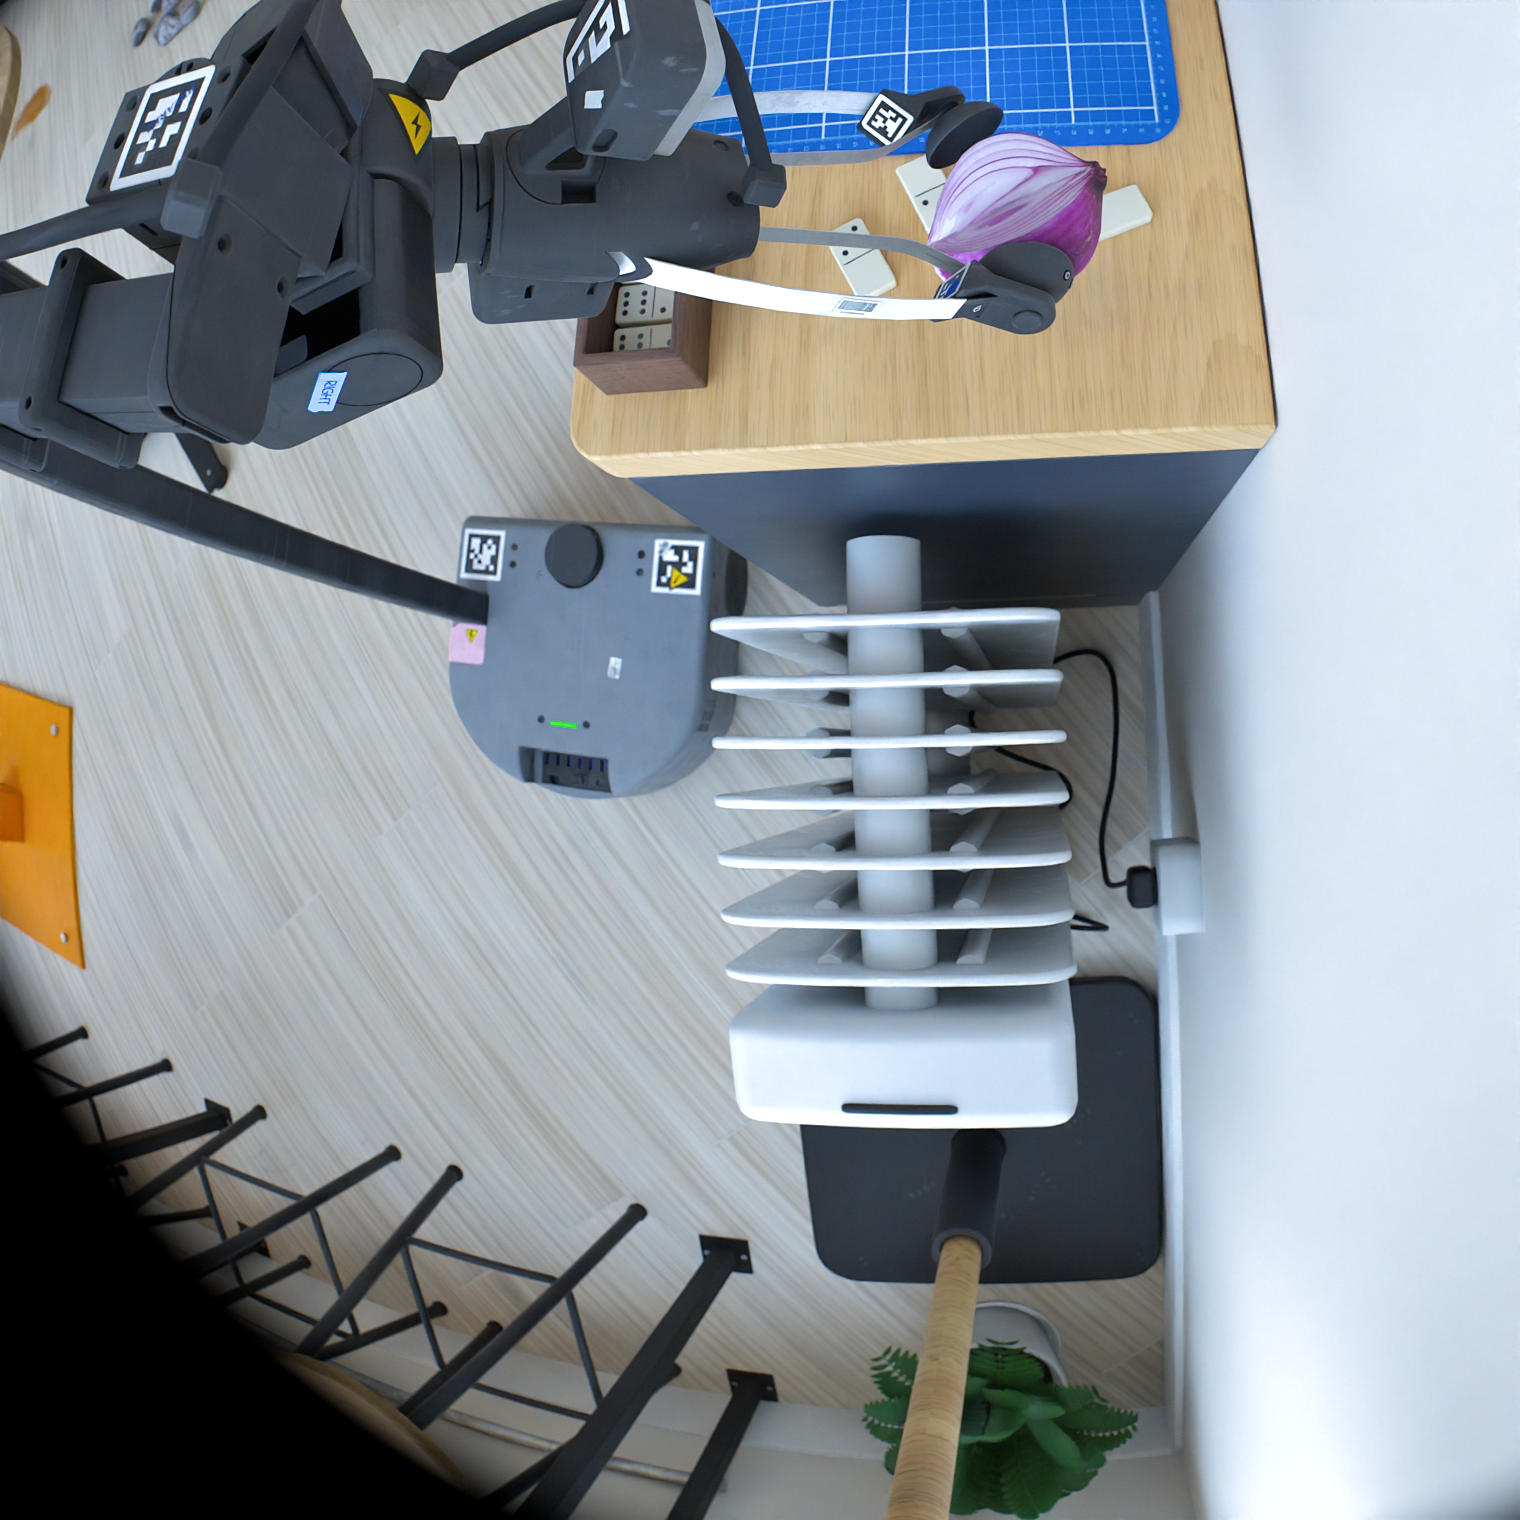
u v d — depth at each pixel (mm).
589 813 1235
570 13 293
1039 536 844
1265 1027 621
